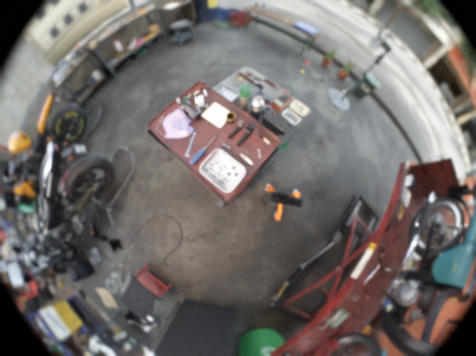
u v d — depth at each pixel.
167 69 1.728
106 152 1.444
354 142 1.644
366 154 1.626
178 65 1.748
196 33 1.955
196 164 0.664
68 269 0.847
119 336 0.681
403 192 0.810
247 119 0.720
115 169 1.413
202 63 1.764
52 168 0.509
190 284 1.235
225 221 1.387
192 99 0.731
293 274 1.272
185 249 1.309
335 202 1.476
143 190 1.393
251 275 1.292
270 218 1.413
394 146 1.714
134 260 1.233
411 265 1.142
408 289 0.363
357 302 0.632
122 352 0.765
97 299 1.012
